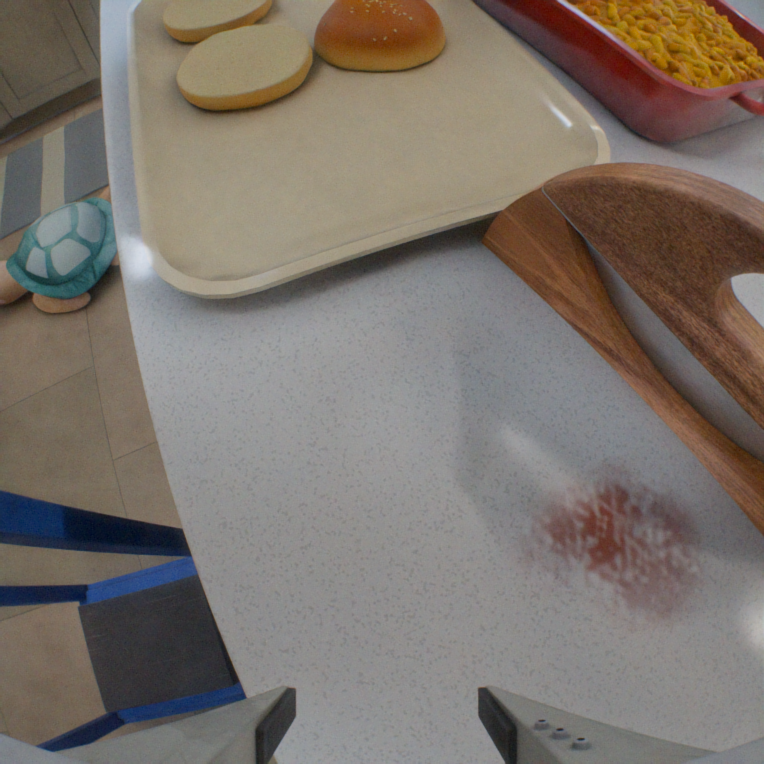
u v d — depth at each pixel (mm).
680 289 162
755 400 159
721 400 187
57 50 1379
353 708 172
